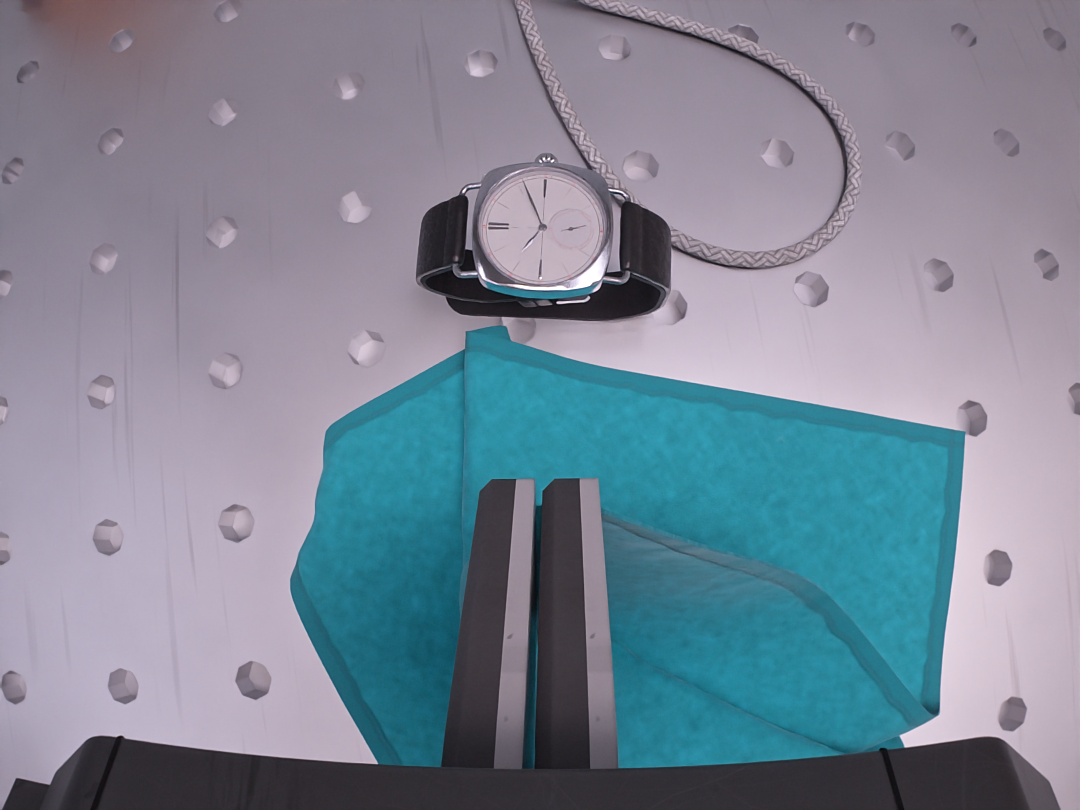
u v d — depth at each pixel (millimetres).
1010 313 247
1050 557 231
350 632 235
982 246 252
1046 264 257
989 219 254
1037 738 220
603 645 92
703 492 240
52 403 256
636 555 177
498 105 268
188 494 248
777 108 264
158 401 254
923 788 60
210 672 237
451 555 240
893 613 230
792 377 246
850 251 253
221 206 266
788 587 204
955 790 59
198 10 284
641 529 152
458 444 246
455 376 250
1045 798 64
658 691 218
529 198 201
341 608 235
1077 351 243
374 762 230
